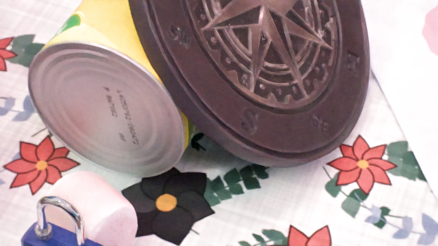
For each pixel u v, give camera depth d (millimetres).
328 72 504
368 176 495
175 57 435
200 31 450
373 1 581
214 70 449
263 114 464
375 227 474
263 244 464
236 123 450
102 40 437
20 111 512
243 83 462
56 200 389
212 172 491
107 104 458
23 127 504
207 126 442
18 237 459
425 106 527
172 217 472
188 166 493
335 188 488
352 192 487
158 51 431
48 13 562
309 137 481
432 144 508
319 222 474
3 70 531
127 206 441
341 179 492
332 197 485
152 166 474
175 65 435
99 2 460
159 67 434
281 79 481
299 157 474
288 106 477
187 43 444
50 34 551
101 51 437
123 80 443
